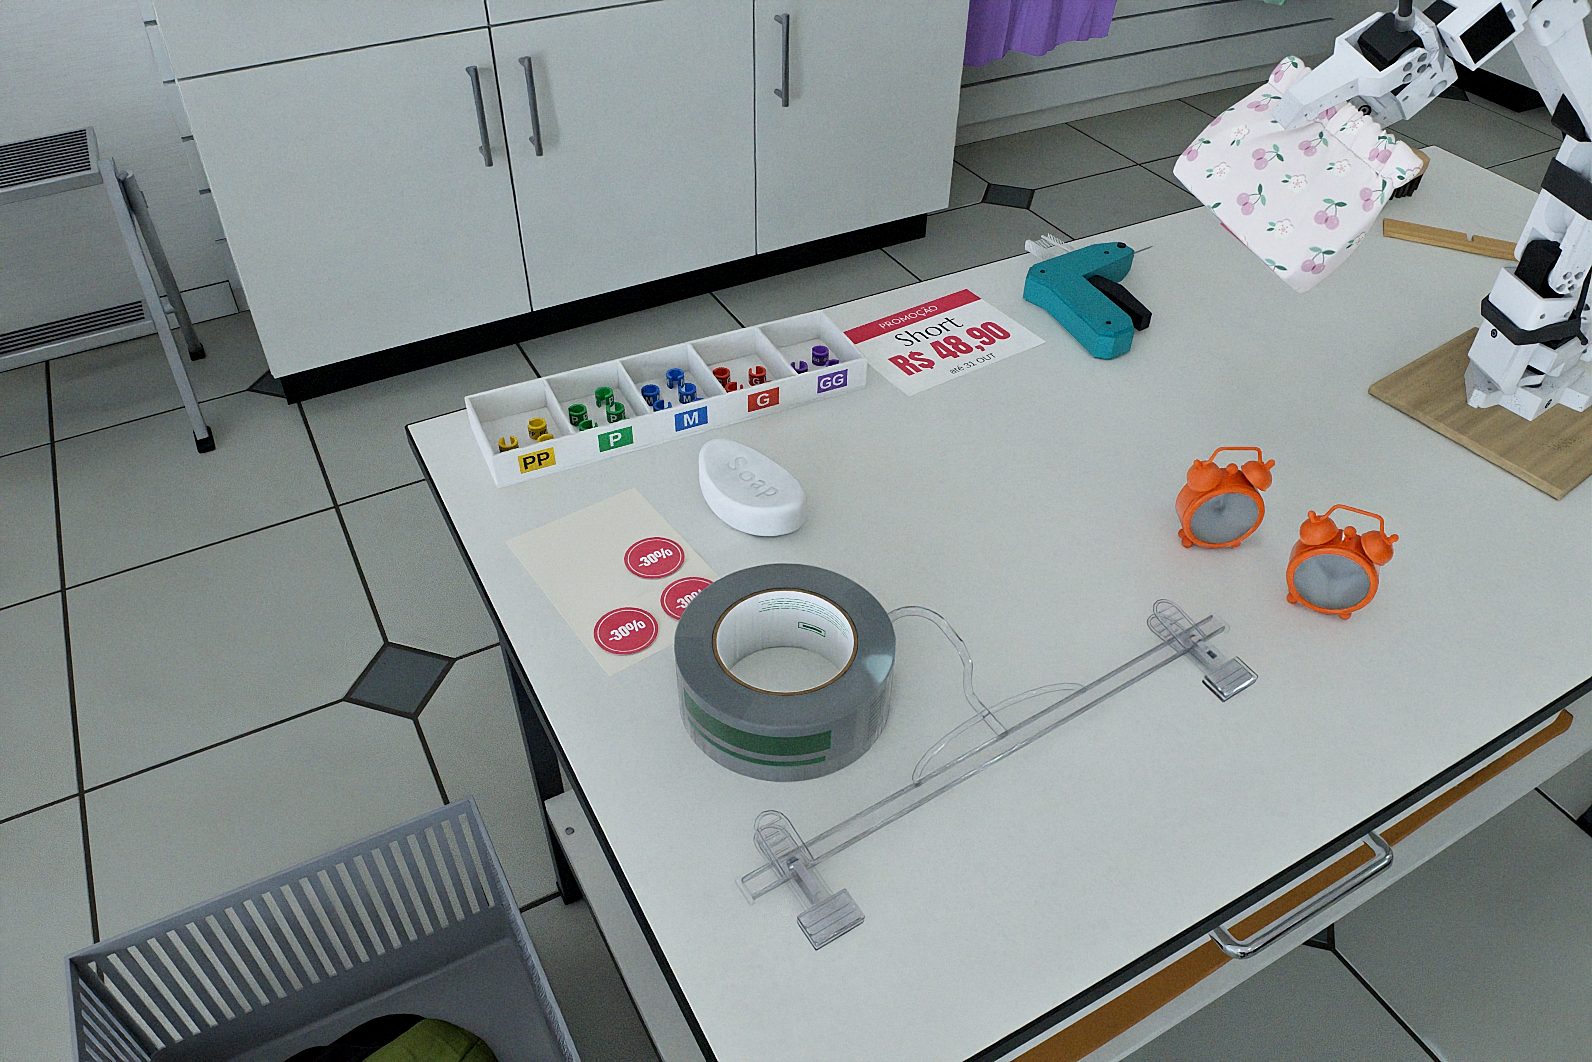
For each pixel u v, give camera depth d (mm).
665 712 662
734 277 2277
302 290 1799
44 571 1647
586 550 763
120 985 981
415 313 1919
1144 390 915
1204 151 737
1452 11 665
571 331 2157
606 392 884
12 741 1414
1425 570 761
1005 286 1036
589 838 1101
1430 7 680
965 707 668
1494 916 1263
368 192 1759
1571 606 736
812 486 818
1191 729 657
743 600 663
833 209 2221
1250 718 664
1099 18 2470
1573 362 894
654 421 836
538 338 2137
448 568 1668
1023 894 576
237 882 1275
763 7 1898
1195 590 744
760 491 772
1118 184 2683
